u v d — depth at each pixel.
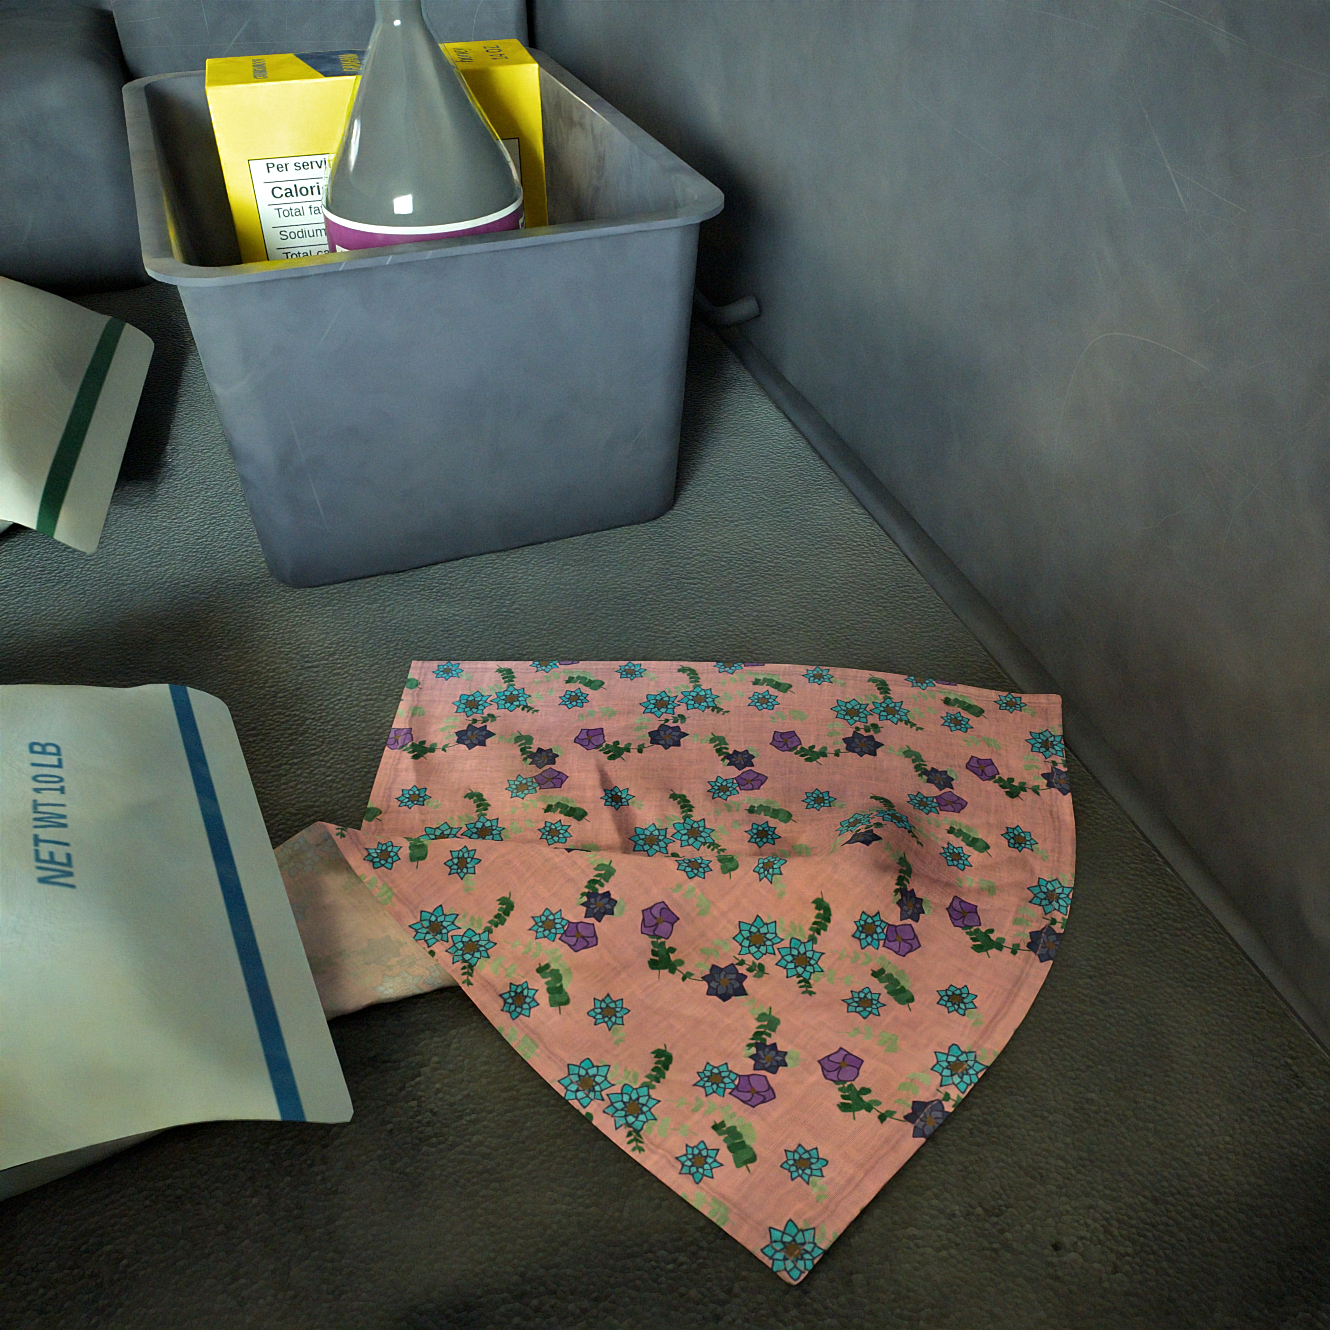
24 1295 0.416
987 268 0.614
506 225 0.677
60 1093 0.398
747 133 0.879
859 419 0.825
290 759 0.623
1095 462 0.563
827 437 0.878
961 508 0.712
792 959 0.522
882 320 0.749
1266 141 0.410
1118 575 0.568
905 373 0.737
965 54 0.582
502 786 0.606
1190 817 0.556
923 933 0.529
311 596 0.735
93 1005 0.409
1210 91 0.431
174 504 0.818
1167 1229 0.432
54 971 0.410
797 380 0.918
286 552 0.717
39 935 0.413
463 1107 0.470
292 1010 0.466
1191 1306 0.412
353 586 0.743
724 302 1.024
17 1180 0.410
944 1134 0.461
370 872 0.547
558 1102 0.472
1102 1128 0.463
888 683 0.667
